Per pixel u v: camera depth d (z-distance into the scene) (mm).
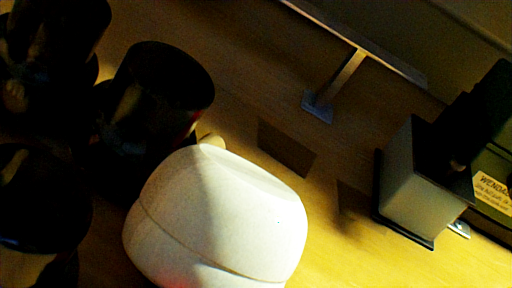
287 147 682
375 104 852
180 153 448
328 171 685
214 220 404
